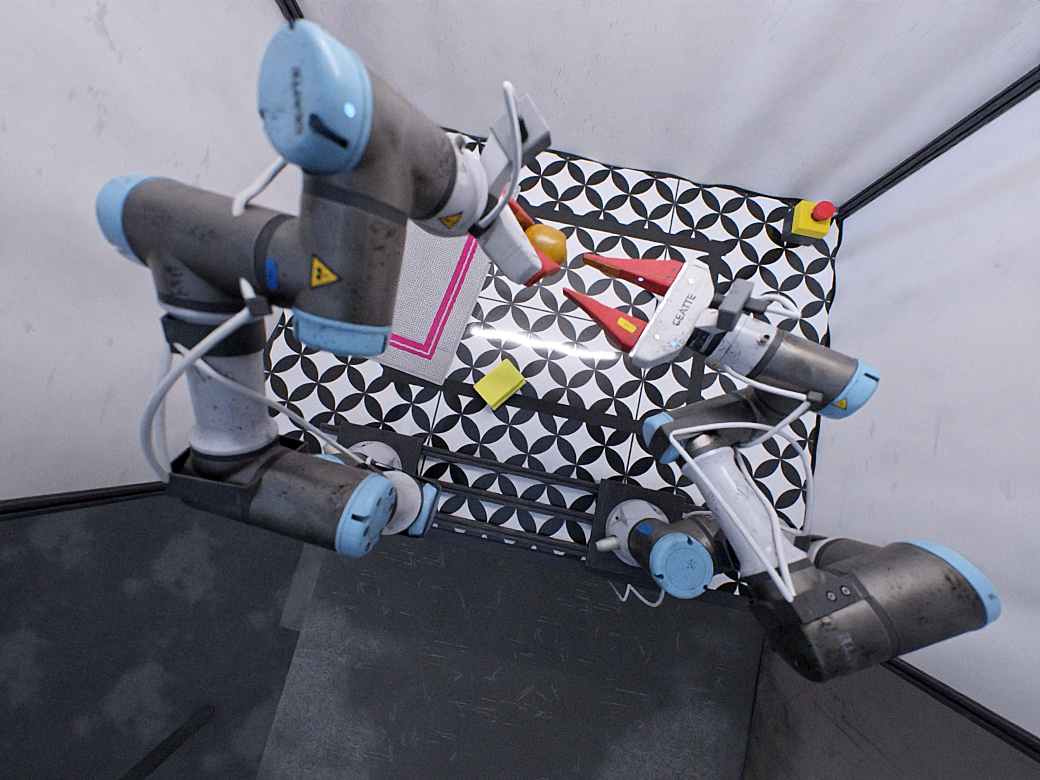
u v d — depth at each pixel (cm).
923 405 56.9
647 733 142.5
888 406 62.3
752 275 79.5
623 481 74.1
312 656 144.7
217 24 52.7
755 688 144.7
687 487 74.0
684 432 39.0
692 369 76.9
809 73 57.0
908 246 64.9
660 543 51.5
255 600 437.0
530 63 65.1
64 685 424.3
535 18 58.0
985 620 28.3
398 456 71.7
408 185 21.1
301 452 33.1
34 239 39.1
